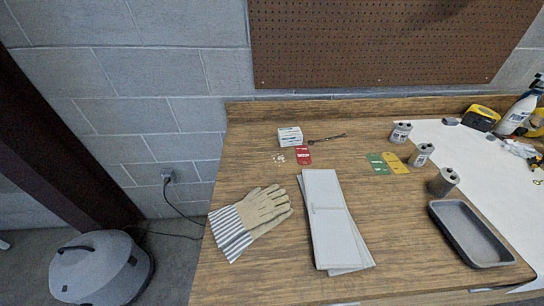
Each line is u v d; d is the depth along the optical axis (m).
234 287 0.466
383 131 0.961
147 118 0.981
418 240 0.563
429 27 0.809
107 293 0.992
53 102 0.886
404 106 1.035
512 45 0.891
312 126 0.979
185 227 1.527
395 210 0.633
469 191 0.698
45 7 0.670
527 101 0.858
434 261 0.523
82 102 0.899
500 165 0.801
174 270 1.308
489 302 1.056
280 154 0.818
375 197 0.668
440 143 0.898
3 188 1.194
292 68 0.861
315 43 0.804
